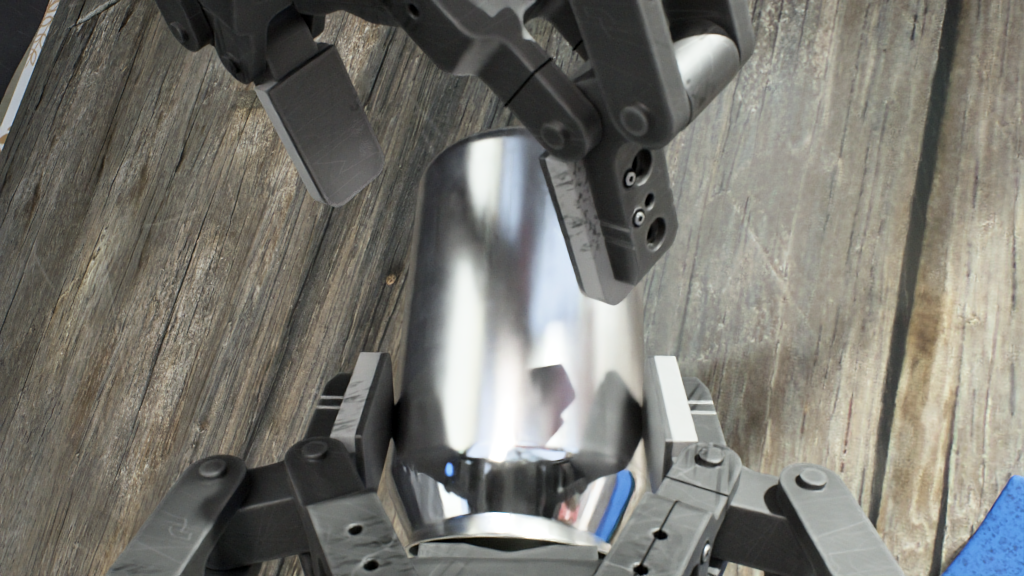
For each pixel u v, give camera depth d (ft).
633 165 0.526
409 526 0.684
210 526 0.506
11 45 2.514
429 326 0.711
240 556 0.560
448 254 0.731
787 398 1.016
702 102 0.434
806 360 1.018
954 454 0.904
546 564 0.484
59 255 2.045
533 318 0.682
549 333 0.678
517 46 0.460
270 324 1.556
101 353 1.817
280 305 1.559
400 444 0.686
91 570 1.602
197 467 0.555
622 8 0.392
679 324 1.122
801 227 1.075
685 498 0.529
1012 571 0.769
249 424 1.501
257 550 0.562
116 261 1.902
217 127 1.859
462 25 0.450
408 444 0.676
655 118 0.425
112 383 1.760
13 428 1.906
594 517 0.654
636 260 0.542
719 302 1.102
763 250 1.092
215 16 0.650
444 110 1.493
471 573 0.478
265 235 1.648
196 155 1.867
